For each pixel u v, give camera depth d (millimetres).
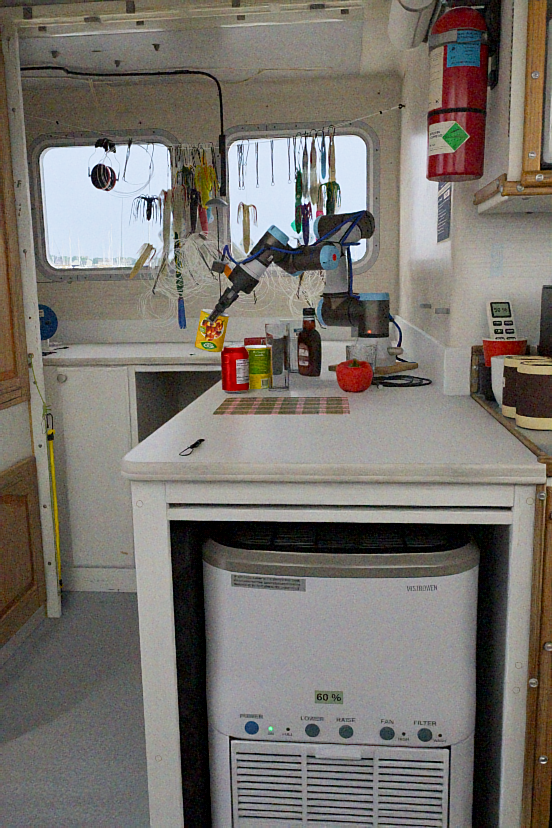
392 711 1092
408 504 1029
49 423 2685
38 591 2455
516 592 1036
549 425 1194
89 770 1745
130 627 2473
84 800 1643
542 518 1001
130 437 2649
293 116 3038
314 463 1015
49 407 2674
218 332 1911
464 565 1071
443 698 1088
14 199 2285
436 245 1815
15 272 2291
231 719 1124
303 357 1951
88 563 2747
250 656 1109
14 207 2285
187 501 1060
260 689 1111
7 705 2024
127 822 1573
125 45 2497
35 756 1801
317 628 1080
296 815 1140
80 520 2719
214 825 1196
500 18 1294
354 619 1072
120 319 3248
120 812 1603
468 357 1560
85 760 1782
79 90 3073
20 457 2370
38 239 3226
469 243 1533
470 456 1035
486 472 991
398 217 3053
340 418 1344
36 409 2425
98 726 1919
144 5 2095
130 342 3262
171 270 3196
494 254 1531
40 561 2472
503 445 1099
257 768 1144
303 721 1109
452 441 1133
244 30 2373
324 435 1197
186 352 2734
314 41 2494
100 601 2682
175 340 3239
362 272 3117
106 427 2645
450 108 1304
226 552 1102
